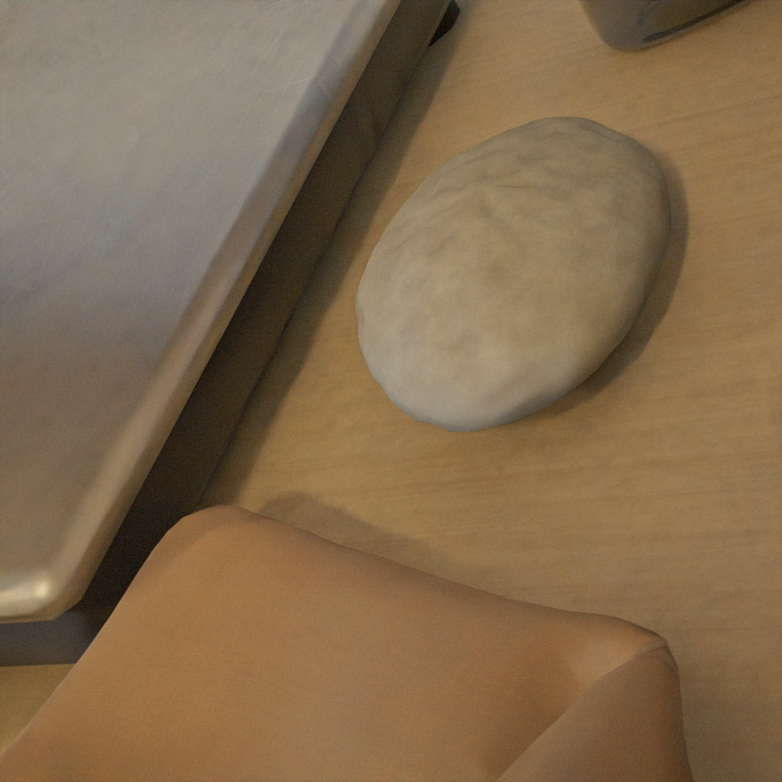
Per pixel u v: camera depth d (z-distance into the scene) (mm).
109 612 296
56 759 261
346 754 232
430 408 275
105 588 296
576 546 271
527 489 287
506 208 289
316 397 342
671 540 261
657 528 264
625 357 299
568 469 285
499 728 224
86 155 387
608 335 275
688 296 302
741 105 336
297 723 248
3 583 275
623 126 354
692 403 281
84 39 446
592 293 274
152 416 295
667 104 351
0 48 478
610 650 228
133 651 271
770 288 291
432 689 230
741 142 327
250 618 267
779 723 226
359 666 245
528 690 227
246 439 344
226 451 345
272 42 377
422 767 224
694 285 303
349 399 335
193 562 278
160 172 359
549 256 277
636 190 295
